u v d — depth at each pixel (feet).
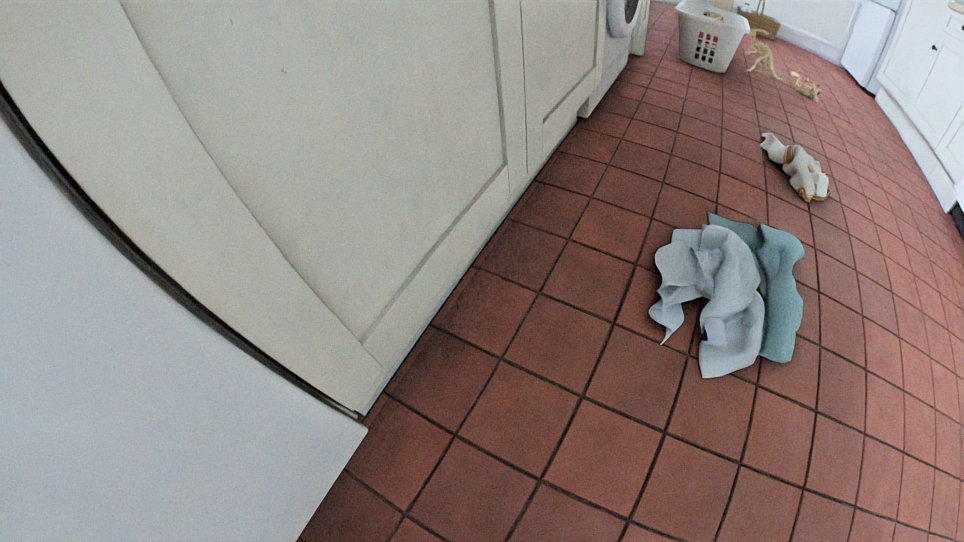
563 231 2.425
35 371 0.274
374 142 0.952
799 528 1.169
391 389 1.922
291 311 0.892
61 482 0.314
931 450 1.058
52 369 0.307
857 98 3.954
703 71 4.005
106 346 0.411
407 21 0.818
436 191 1.346
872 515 1.039
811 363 1.655
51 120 0.224
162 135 0.421
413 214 1.276
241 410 0.777
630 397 1.752
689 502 1.402
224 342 0.682
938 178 2.297
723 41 3.498
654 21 5.645
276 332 0.865
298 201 0.806
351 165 0.915
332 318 1.059
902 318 1.641
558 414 1.755
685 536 1.312
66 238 0.300
